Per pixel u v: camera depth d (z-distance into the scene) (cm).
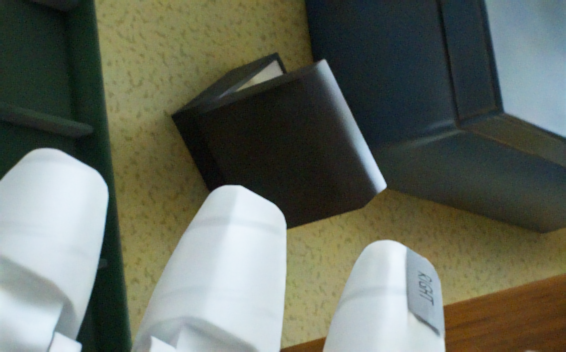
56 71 54.1
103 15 57.8
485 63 63.3
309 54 68.8
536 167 70.4
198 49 62.1
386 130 65.7
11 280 14.0
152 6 60.4
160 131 58.7
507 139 65.8
